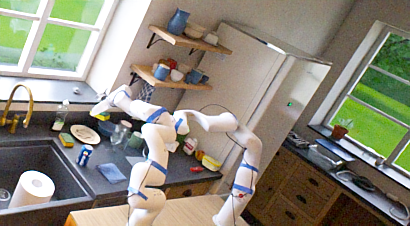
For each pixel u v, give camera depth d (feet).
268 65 9.008
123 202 7.865
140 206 5.819
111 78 9.190
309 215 12.731
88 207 7.100
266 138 9.756
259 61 9.175
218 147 9.751
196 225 7.412
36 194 6.682
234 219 7.167
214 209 8.129
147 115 6.472
